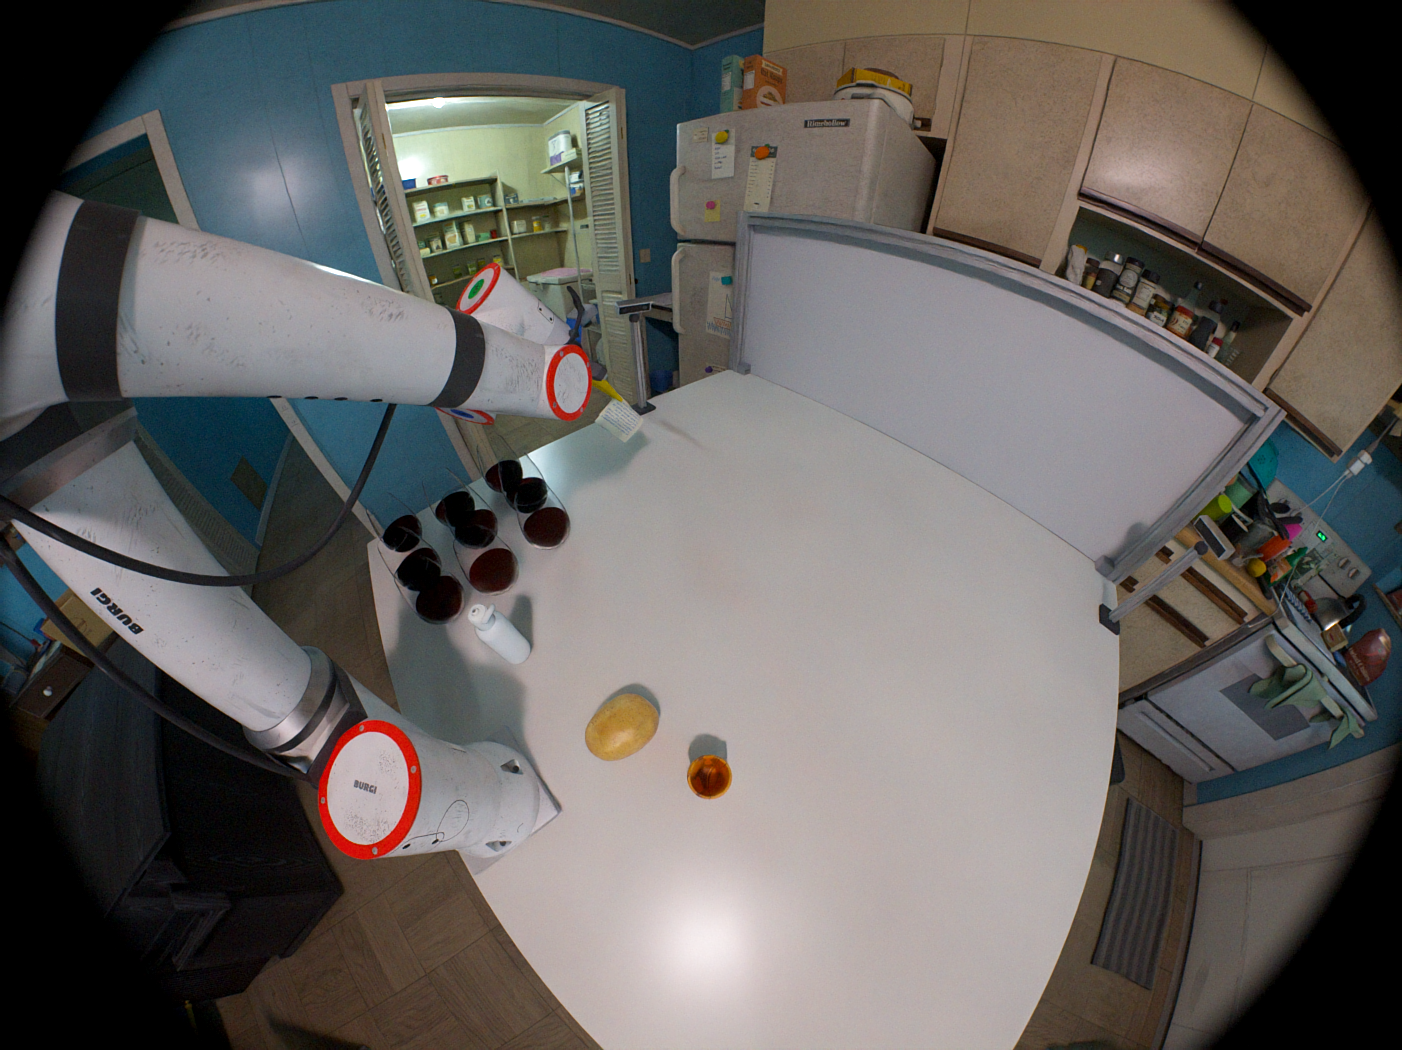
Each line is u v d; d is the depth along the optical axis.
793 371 1.072
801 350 1.006
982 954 0.174
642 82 1.048
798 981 0.192
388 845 0.136
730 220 0.941
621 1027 0.150
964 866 0.261
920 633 0.510
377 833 0.139
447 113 1.274
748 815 0.337
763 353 1.118
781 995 0.181
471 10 0.422
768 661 0.484
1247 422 0.231
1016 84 0.395
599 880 0.273
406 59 0.436
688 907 0.258
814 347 0.967
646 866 0.290
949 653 0.482
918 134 0.697
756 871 0.289
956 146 0.642
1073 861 0.222
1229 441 0.274
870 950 0.209
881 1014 0.149
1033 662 0.454
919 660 0.477
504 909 0.230
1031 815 0.286
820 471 0.805
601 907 0.251
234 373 0.069
